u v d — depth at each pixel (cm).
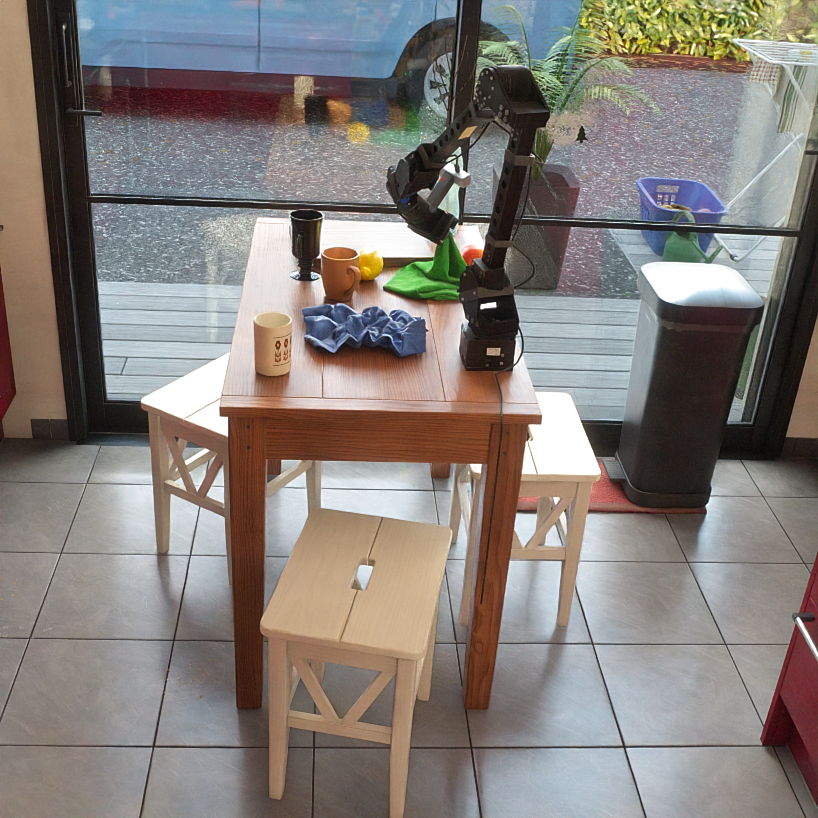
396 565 208.5
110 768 216.9
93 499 300.7
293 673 212.9
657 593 279.0
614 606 273.3
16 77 275.7
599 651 257.8
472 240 281.7
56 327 310.2
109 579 270.2
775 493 325.9
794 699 218.2
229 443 201.3
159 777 215.8
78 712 229.8
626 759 227.8
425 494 313.6
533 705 240.5
